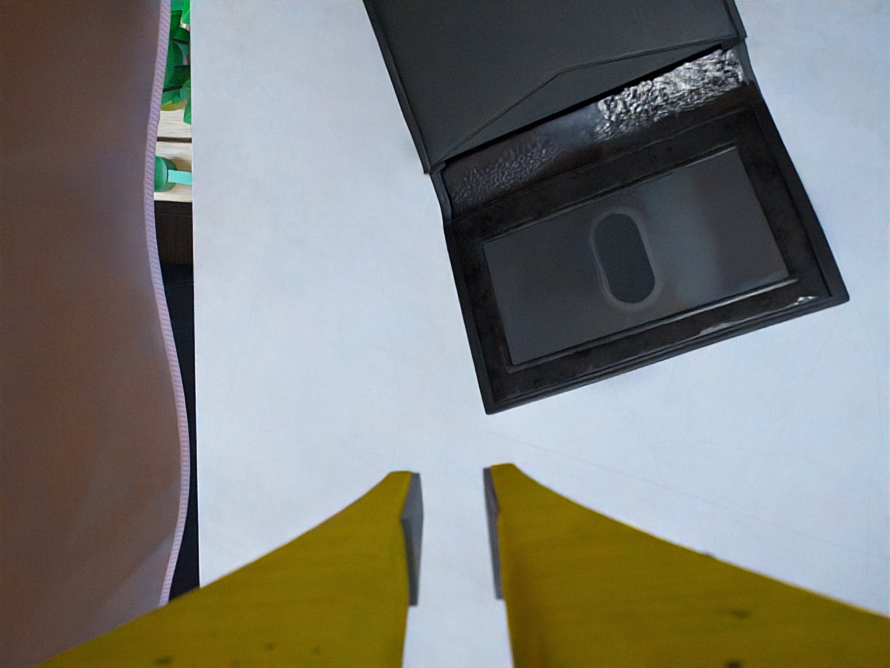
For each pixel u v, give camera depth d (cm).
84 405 19.5
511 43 18.6
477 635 21.5
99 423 20.0
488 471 10.6
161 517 22.6
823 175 17.4
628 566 6.5
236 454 23.1
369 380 21.5
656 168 17.9
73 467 19.0
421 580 21.8
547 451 20.2
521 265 18.7
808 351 18.0
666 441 19.2
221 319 22.6
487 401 18.0
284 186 21.5
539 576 6.5
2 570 17.0
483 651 21.5
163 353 22.7
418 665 22.1
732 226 16.8
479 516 21.0
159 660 5.4
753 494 18.8
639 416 19.4
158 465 22.1
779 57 17.4
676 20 17.4
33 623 18.3
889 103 16.9
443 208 20.0
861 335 17.6
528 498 8.9
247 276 22.2
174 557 24.0
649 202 17.8
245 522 23.3
